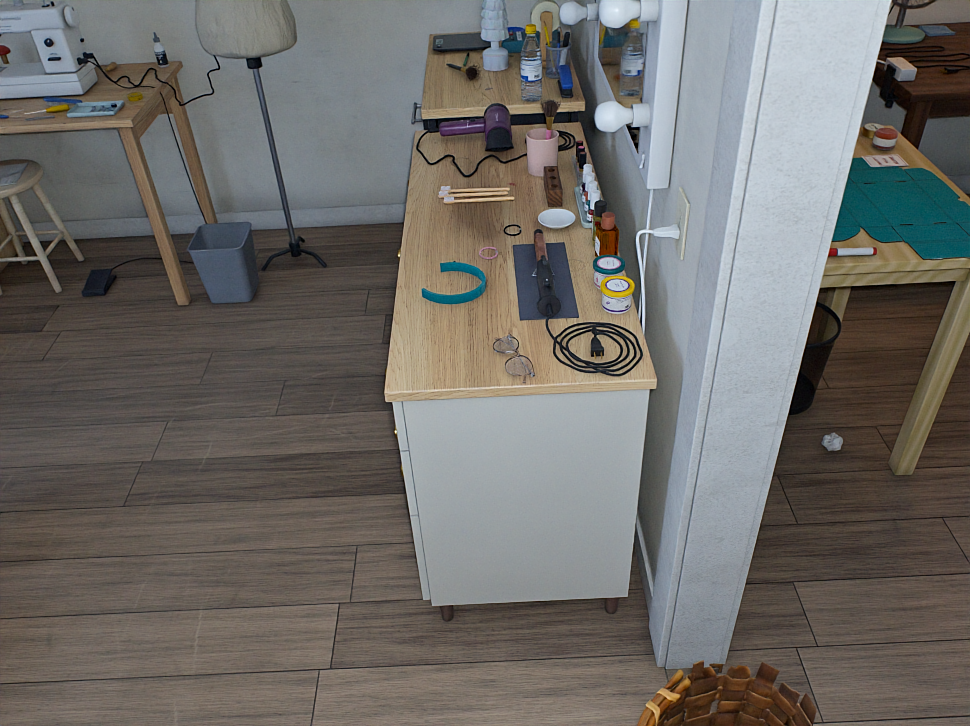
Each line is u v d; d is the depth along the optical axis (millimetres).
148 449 2489
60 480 2400
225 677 1871
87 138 3304
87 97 2819
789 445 2380
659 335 1723
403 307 1686
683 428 1465
